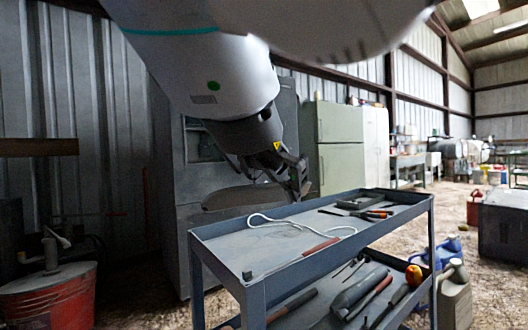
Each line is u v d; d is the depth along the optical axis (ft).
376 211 2.703
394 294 2.690
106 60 6.324
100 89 6.297
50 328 3.746
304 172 0.945
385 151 13.418
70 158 5.828
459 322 3.711
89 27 6.122
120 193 6.505
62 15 5.758
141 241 6.822
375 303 2.670
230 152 0.784
